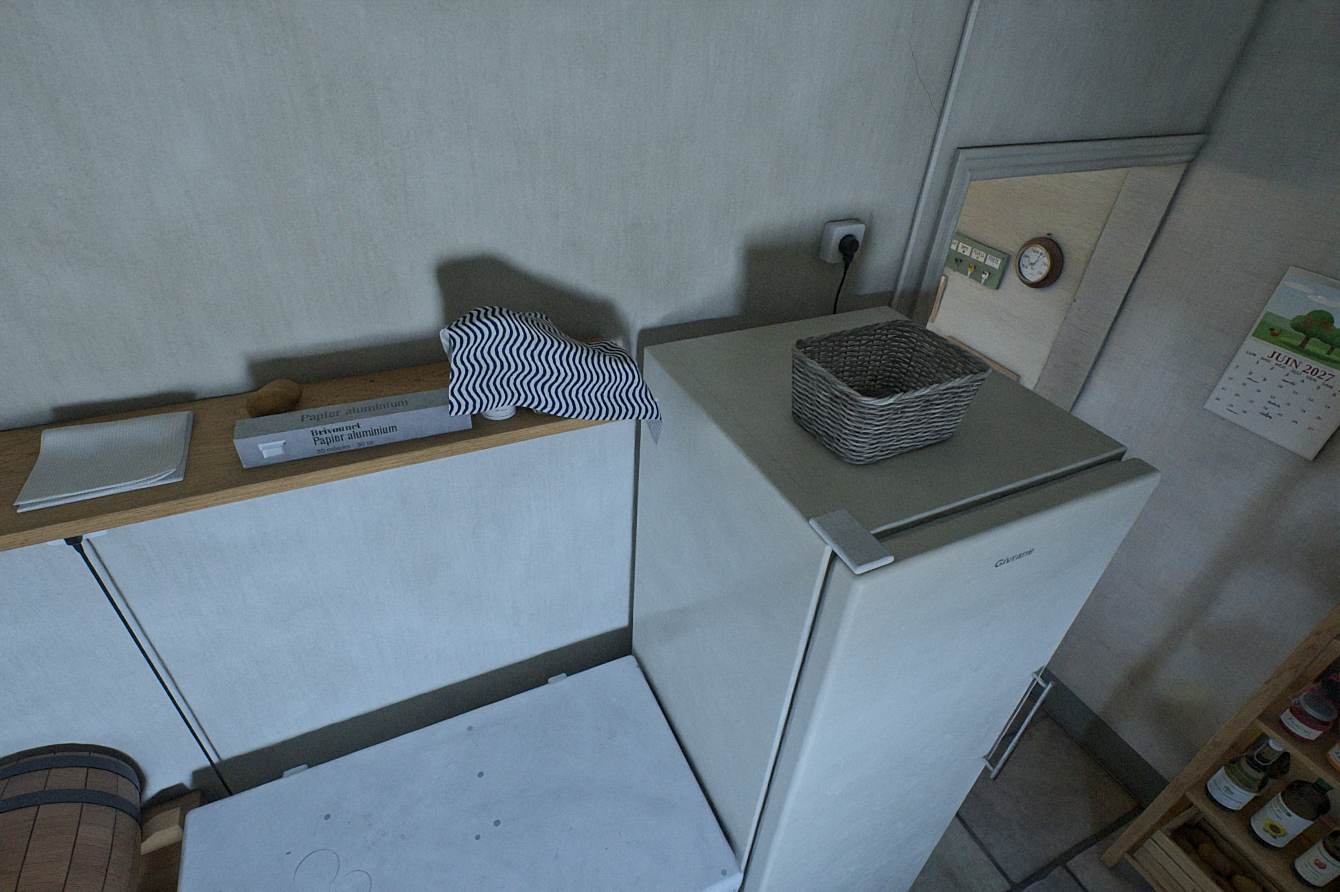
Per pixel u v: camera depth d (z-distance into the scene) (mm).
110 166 862
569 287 1229
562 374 1035
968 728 1307
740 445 1028
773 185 1296
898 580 848
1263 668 1900
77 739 1305
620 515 1612
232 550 1228
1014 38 1350
